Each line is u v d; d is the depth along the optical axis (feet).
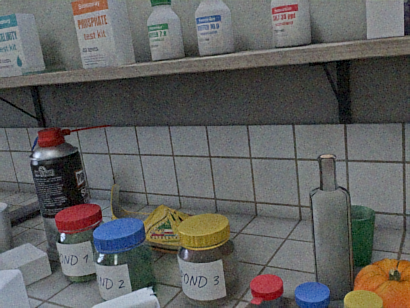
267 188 2.867
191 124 3.061
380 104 2.417
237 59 2.032
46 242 2.908
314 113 2.612
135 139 3.304
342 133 2.530
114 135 3.397
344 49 1.790
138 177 3.394
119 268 1.968
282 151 2.744
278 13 2.142
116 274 1.974
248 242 2.573
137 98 3.231
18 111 3.928
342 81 2.457
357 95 2.464
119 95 3.307
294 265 2.253
